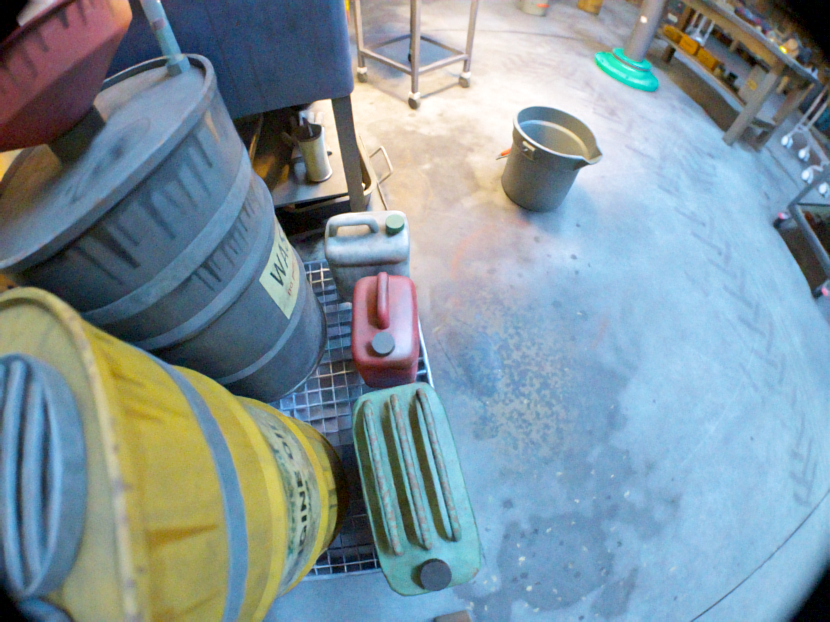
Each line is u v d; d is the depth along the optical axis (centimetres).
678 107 175.3
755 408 86.7
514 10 239.9
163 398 20.4
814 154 191.8
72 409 13.2
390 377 66.6
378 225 69.9
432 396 54.7
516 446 85.5
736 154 157.3
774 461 77.3
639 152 144.1
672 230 121.0
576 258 112.5
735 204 133.2
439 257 111.5
